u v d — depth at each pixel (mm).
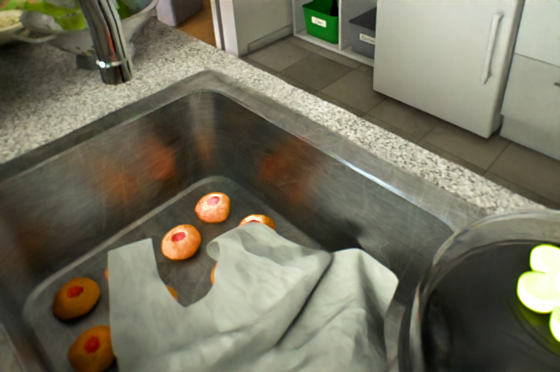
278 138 657
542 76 1742
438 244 510
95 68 796
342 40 2706
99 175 651
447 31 1887
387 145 605
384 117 2179
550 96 1751
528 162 1888
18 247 592
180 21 3131
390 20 2066
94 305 601
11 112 692
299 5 2881
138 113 677
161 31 928
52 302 606
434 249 517
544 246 191
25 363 393
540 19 1665
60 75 784
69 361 530
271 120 658
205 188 780
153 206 735
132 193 699
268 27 2829
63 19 761
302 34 2927
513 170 1850
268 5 2768
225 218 717
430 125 2117
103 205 668
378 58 2203
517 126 1969
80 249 659
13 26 845
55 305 584
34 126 660
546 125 1807
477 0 1746
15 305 580
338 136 617
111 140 650
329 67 2598
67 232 638
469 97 1938
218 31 2729
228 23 2658
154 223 717
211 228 706
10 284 581
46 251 622
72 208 634
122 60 354
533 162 1888
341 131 633
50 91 740
